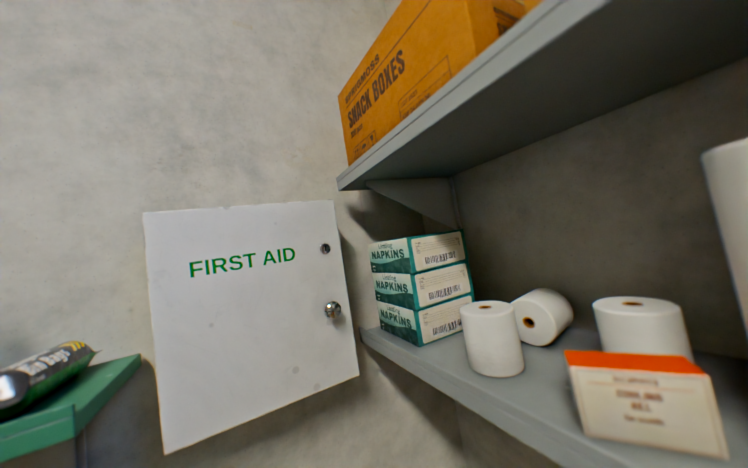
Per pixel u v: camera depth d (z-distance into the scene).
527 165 0.508
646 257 0.375
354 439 0.621
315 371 0.490
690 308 0.343
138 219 0.503
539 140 0.471
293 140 0.658
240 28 0.639
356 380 0.643
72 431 0.271
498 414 0.286
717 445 0.195
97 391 0.326
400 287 0.509
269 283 0.476
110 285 0.472
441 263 0.511
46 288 0.437
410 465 0.673
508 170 0.543
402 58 0.412
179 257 0.423
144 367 0.477
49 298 0.437
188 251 0.430
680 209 0.342
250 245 0.471
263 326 0.462
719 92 0.306
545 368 0.346
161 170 0.529
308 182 0.660
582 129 0.425
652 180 0.362
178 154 0.546
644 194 0.370
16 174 0.441
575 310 0.462
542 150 0.482
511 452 0.608
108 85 0.511
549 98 0.306
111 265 0.477
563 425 0.249
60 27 0.492
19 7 0.471
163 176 0.530
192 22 0.594
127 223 0.495
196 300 0.425
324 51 0.733
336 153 0.705
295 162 0.652
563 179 0.457
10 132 0.444
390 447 0.657
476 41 0.306
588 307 0.444
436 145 0.408
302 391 0.475
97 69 0.507
